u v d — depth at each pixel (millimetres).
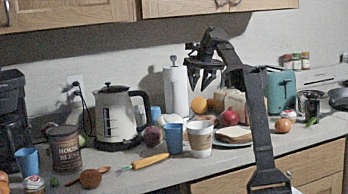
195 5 1425
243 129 1427
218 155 1294
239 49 1954
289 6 1619
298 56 2055
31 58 1522
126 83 1725
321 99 1883
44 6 1199
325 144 1485
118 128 1386
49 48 1546
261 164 905
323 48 2213
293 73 1665
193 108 1754
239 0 1463
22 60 1508
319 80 2159
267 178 895
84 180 1091
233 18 1902
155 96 1778
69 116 1619
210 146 1282
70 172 1218
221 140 1416
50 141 1198
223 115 1543
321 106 1765
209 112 1797
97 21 1278
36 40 1517
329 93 1779
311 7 2112
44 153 1408
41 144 1508
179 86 1670
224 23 1885
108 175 1193
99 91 1381
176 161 1268
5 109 1208
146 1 1339
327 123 1527
